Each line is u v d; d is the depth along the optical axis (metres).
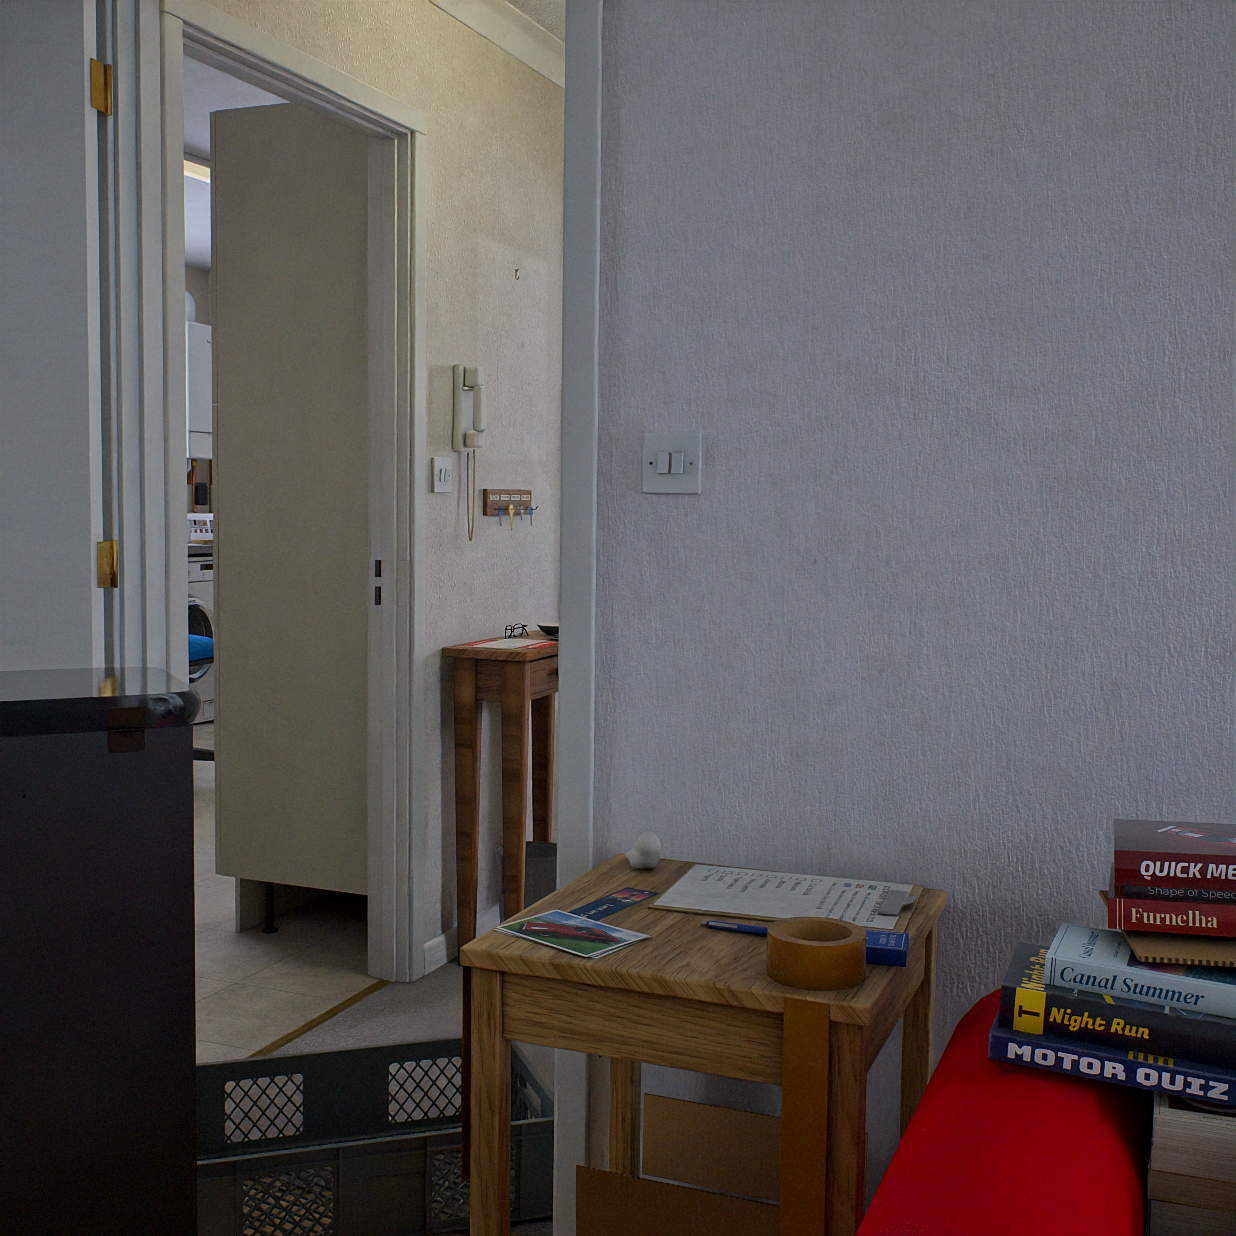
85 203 2.297
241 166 3.684
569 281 2.066
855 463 1.943
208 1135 2.528
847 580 1.957
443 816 3.609
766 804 2.020
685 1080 2.093
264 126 3.651
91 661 2.352
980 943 1.921
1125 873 1.374
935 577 1.912
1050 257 1.832
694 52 1.990
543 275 4.022
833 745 1.979
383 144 3.335
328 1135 2.599
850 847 1.979
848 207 1.924
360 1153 2.228
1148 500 1.807
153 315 2.442
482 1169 1.653
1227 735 1.790
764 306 1.976
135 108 2.397
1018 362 1.855
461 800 3.561
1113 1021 1.291
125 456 2.409
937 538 1.908
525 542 3.984
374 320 3.386
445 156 3.486
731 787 2.038
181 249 2.586
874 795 1.962
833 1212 1.497
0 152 2.322
